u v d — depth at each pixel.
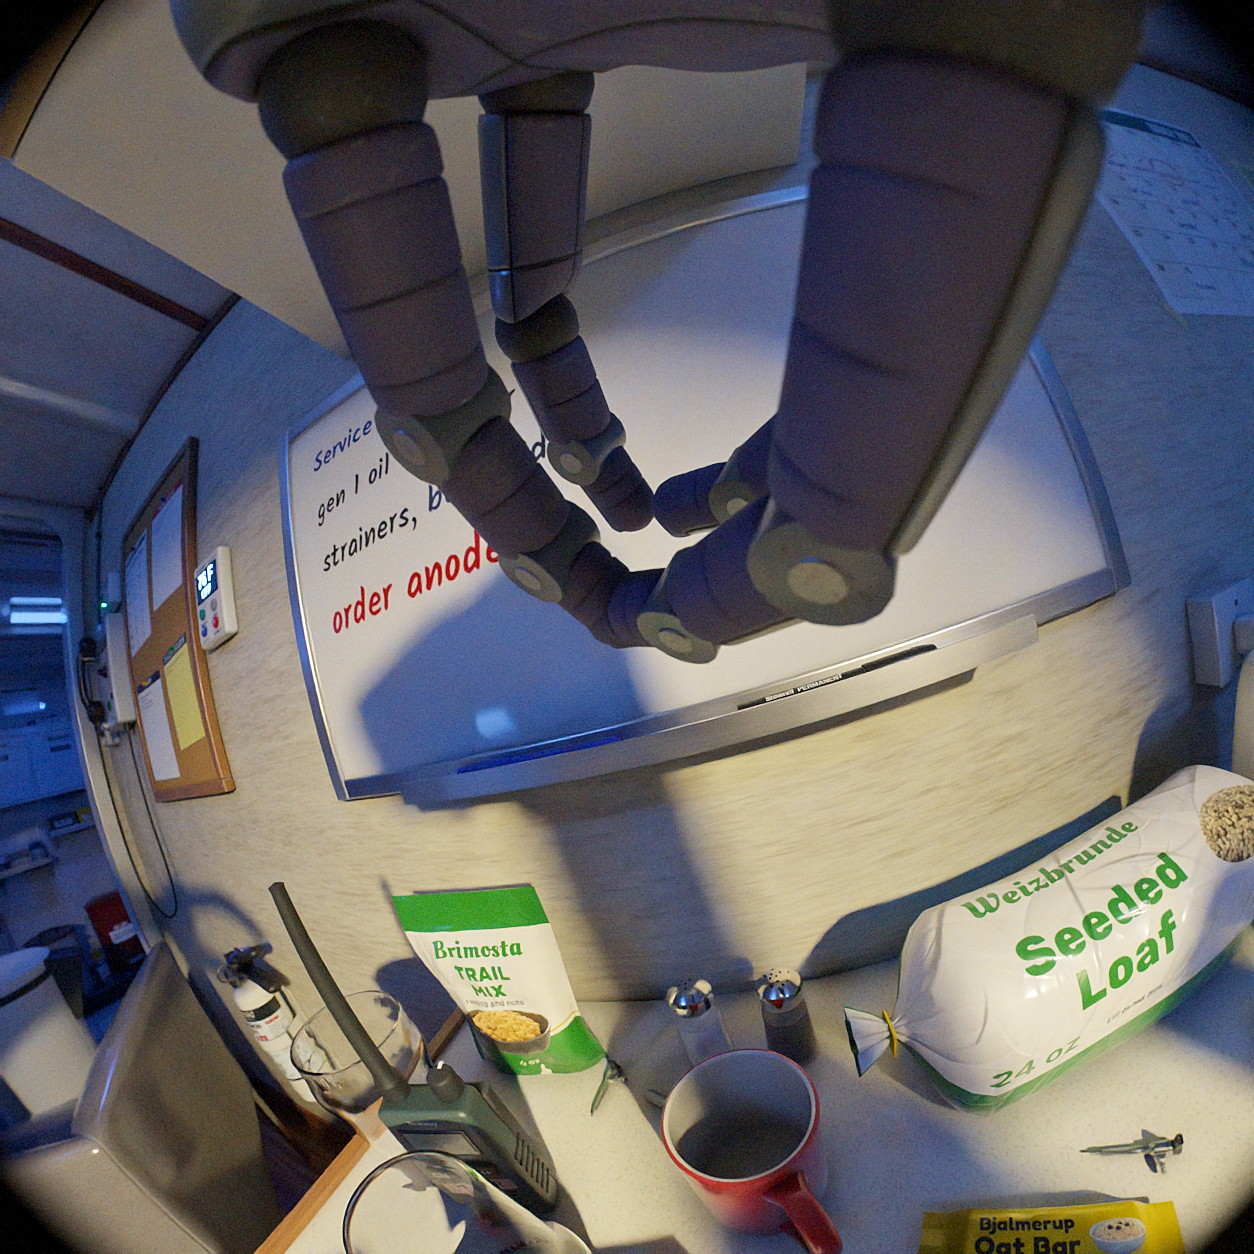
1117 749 0.222
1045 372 0.215
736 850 0.297
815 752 0.284
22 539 0.470
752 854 0.294
